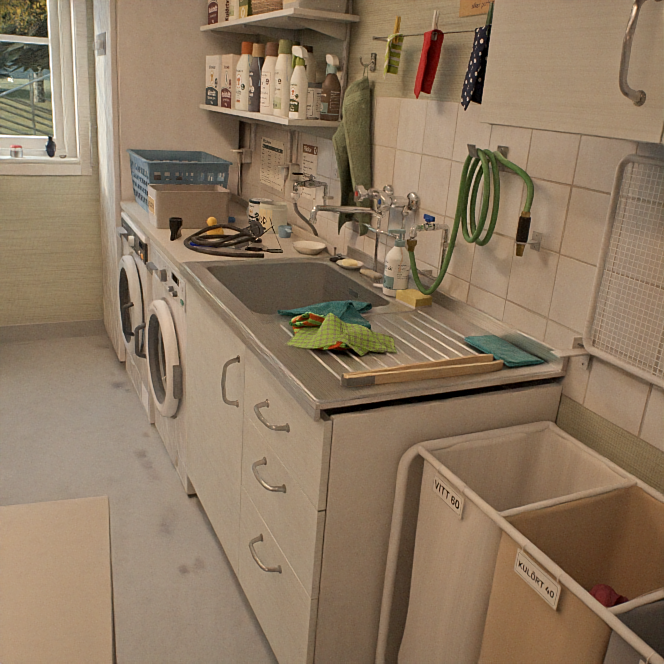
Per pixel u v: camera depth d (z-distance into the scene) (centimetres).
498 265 172.7
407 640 143.1
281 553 159.3
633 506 130.7
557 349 154.8
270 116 239.7
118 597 202.1
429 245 200.3
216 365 198.4
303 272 234.7
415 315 186.6
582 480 142.2
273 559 165.0
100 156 359.9
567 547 127.1
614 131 93.9
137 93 314.2
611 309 140.9
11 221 365.6
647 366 130.2
